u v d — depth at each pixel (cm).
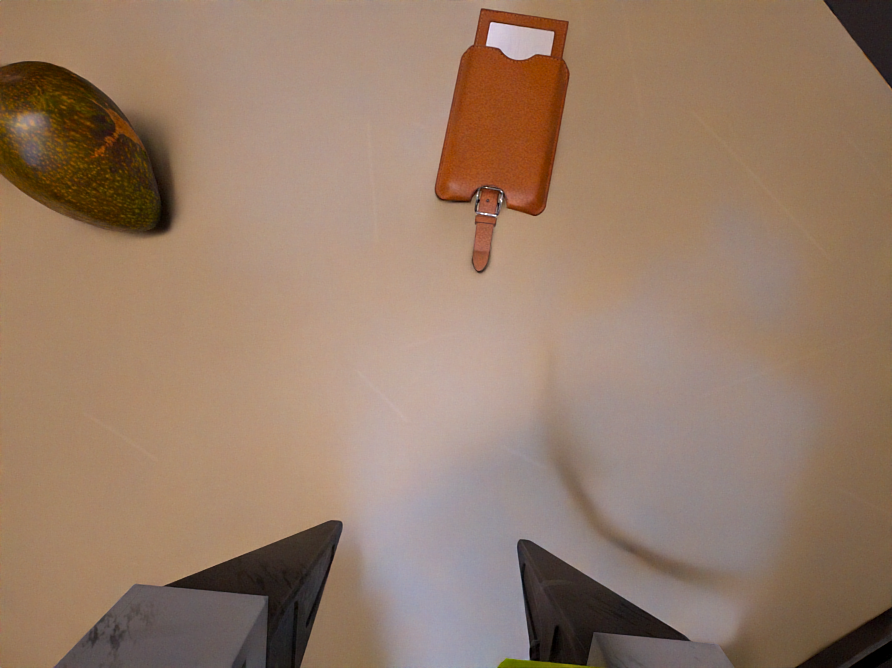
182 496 27.6
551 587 10.5
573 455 27.1
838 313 27.4
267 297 28.6
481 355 27.8
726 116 28.7
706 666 7.1
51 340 28.8
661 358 27.5
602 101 29.0
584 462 27.1
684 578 26.3
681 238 28.1
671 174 28.5
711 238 28.0
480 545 26.8
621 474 26.9
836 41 28.9
